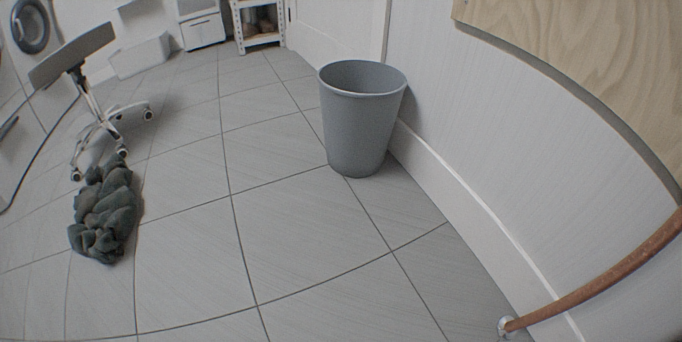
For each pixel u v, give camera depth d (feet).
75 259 1.307
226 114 2.848
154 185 2.001
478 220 1.455
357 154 1.858
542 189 0.972
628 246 0.477
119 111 2.425
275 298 1.373
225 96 3.204
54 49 2.761
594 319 0.614
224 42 5.556
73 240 1.313
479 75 1.165
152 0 4.253
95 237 1.325
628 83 0.374
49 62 1.051
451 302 1.325
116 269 1.350
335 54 2.851
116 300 1.174
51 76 1.147
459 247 1.609
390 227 1.751
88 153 2.392
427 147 1.796
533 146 0.974
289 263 1.550
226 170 2.166
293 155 2.297
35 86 1.079
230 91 3.310
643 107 0.334
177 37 5.407
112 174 1.652
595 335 0.577
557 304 0.744
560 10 0.536
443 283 1.425
